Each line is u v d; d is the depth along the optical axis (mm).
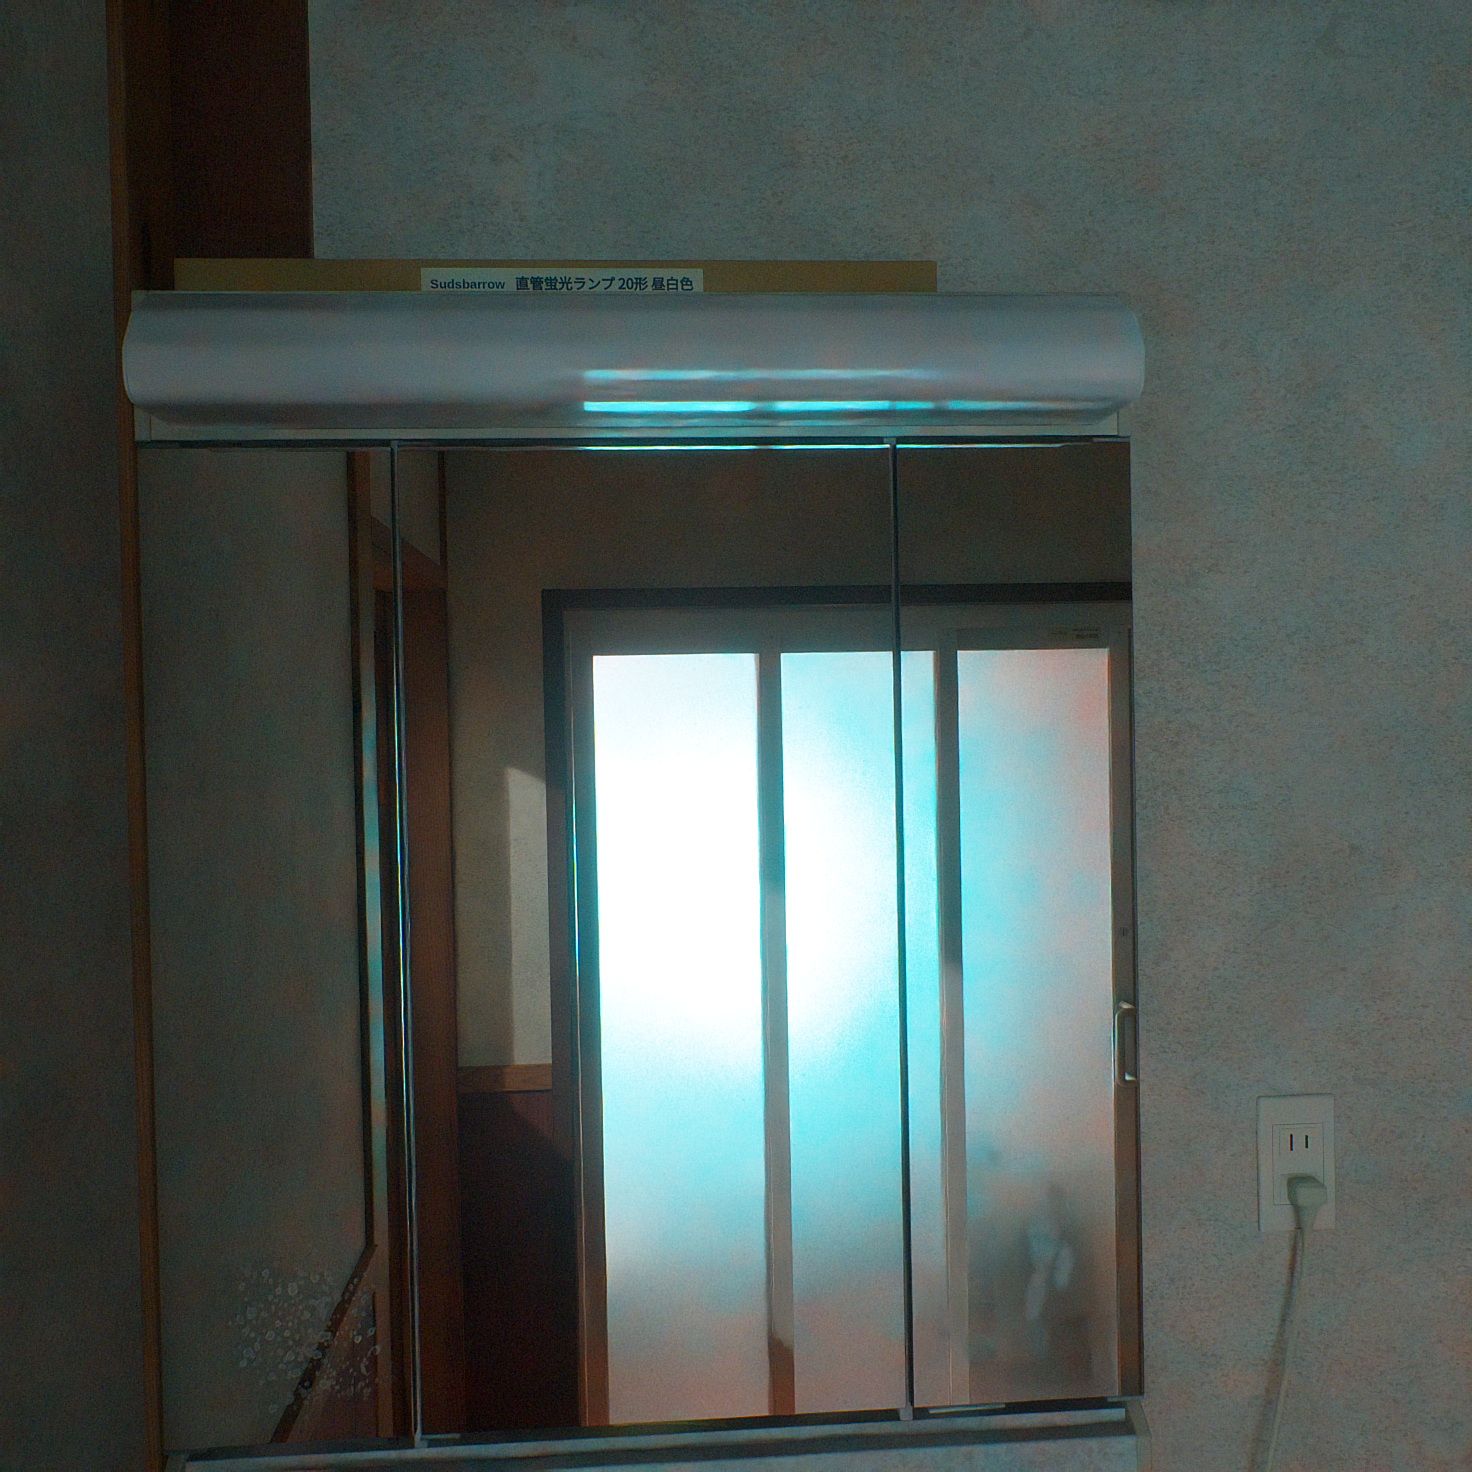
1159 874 1270
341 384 970
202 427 1059
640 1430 1130
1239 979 1277
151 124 1130
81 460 1002
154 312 976
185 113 1185
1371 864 1284
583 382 981
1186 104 1260
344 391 973
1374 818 1284
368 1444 1117
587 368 979
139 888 1080
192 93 1185
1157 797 1268
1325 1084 1284
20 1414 872
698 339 988
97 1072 1008
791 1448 1121
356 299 1012
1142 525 1263
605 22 1221
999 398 1015
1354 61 1270
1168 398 1263
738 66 1230
